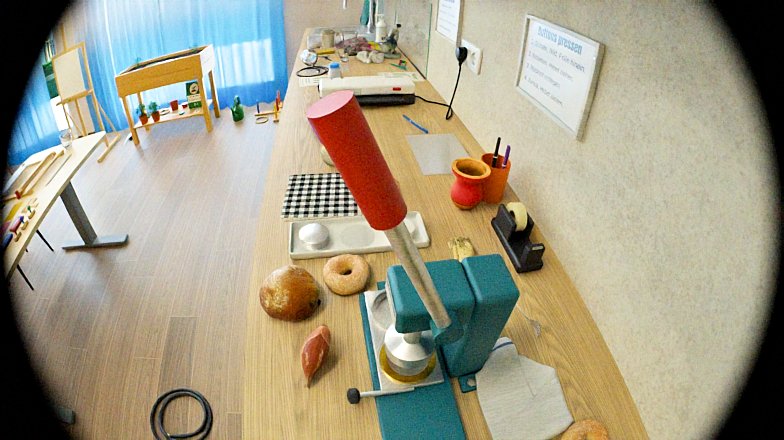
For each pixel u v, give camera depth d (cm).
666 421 33.8
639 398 41.3
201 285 165.1
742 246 24.6
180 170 248.0
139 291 156.3
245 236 194.9
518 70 72.1
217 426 110.4
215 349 138.1
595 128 52.4
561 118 60.8
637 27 36.3
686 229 34.6
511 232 67.1
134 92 249.7
